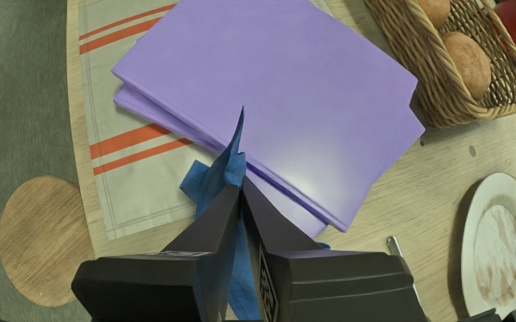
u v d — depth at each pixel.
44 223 0.509
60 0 1.123
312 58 0.211
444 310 0.218
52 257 0.498
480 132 0.253
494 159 0.249
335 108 0.204
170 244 0.077
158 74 0.203
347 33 0.218
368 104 0.207
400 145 0.212
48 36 1.079
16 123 0.999
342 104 0.205
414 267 0.224
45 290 0.483
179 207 0.224
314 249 0.073
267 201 0.100
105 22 0.253
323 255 0.055
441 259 0.226
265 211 0.093
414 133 0.215
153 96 0.200
